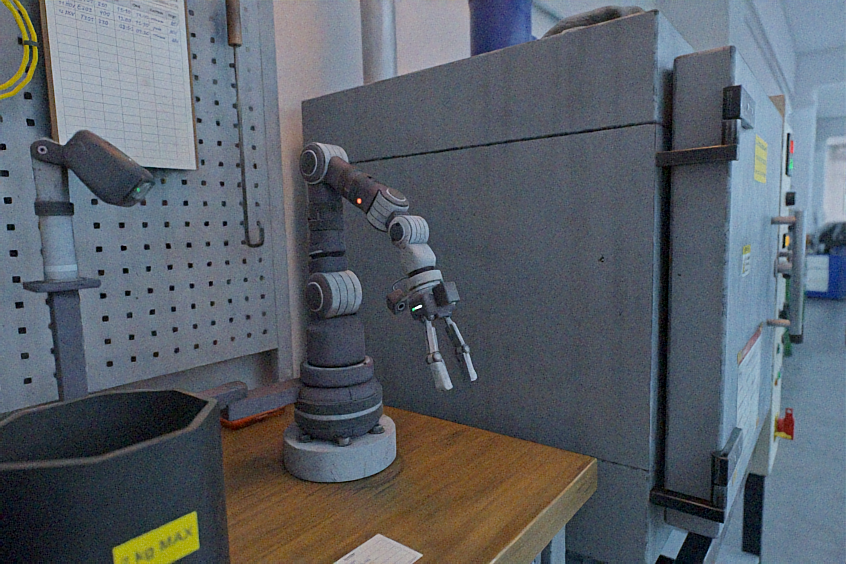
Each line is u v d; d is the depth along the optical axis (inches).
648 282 30.39
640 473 31.79
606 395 32.60
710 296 29.55
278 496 27.82
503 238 35.91
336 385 29.68
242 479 29.84
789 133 52.14
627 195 30.62
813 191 765.68
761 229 39.72
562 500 27.39
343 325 30.48
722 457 29.10
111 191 20.32
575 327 33.39
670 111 31.53
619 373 31.96
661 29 29.31
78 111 31.55
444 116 37.85
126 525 14.79
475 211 37.06
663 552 62.65
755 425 42.11
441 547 23.01
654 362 31.24
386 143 41.45
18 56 30.19
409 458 31.92
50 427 18.81
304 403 29.81
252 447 34.21
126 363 35.52
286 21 48.06
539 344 35.06
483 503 26.53
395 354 43.15
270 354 45.81
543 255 34.23
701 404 30.40
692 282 30.04
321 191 30.07
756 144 35.30
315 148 29.64
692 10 132.11
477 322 37.91
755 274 38.13
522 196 34.72
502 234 35.93
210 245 39.93
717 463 29.28
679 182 29.93
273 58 43.47
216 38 39.51
